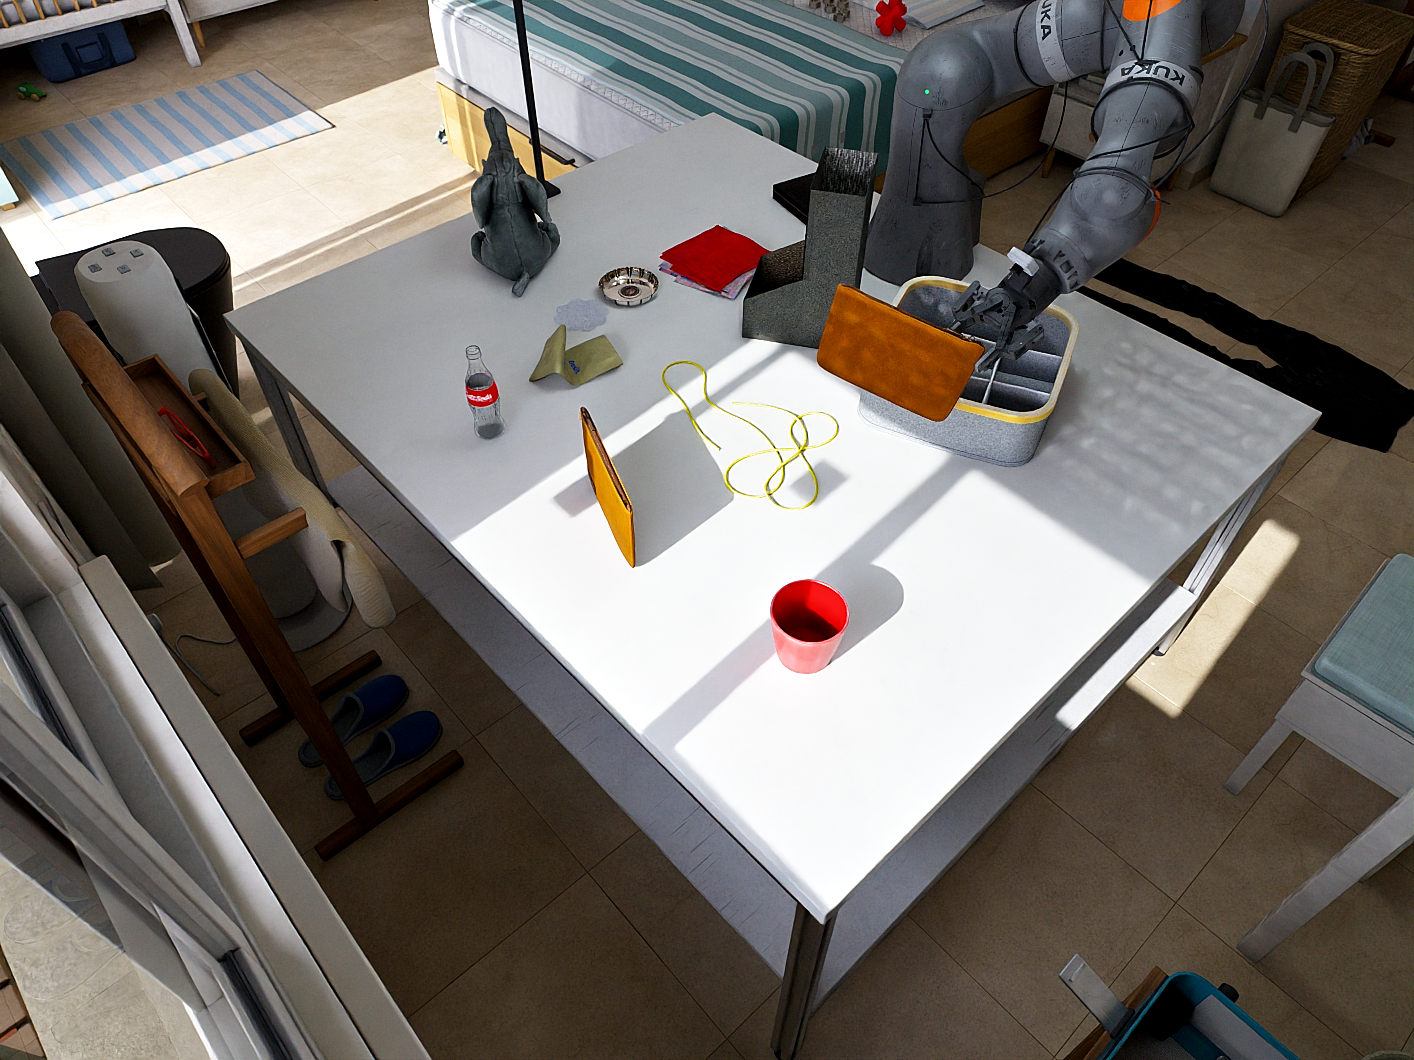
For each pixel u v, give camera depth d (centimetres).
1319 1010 173.4
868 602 142.3
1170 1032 120.7
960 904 185.4
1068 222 138.7
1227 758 207.0
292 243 337.1
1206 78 325.4
